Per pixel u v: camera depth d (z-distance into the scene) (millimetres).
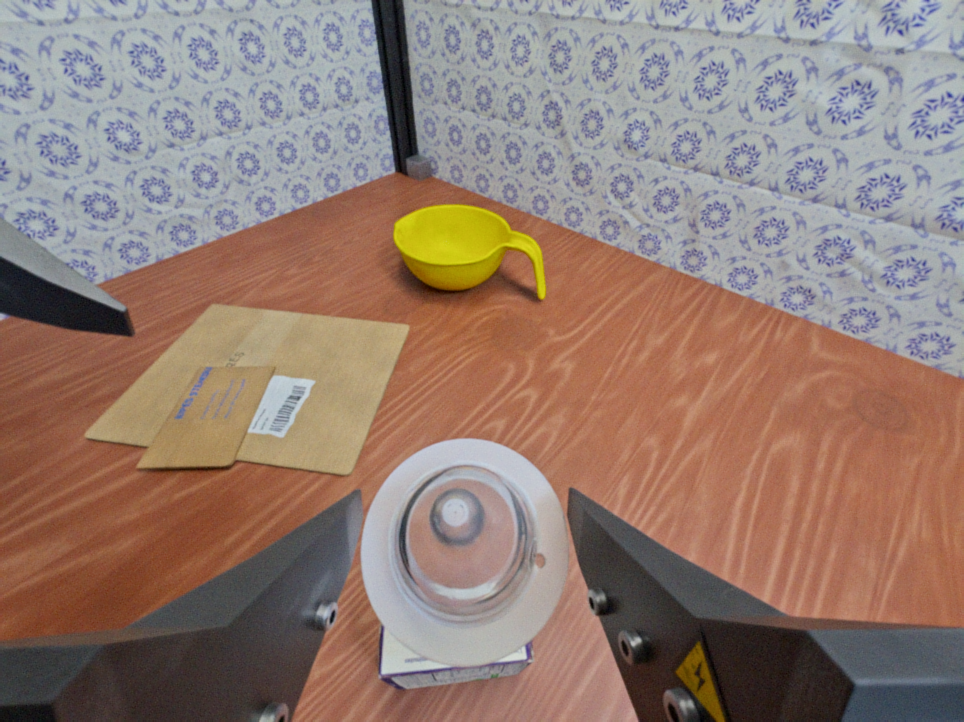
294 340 481
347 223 692
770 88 424
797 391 439
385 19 650
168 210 583
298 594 82
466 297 550
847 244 454
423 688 261
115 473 364
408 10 656
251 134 615
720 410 420
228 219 650
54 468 367
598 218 639
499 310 531
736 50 425
